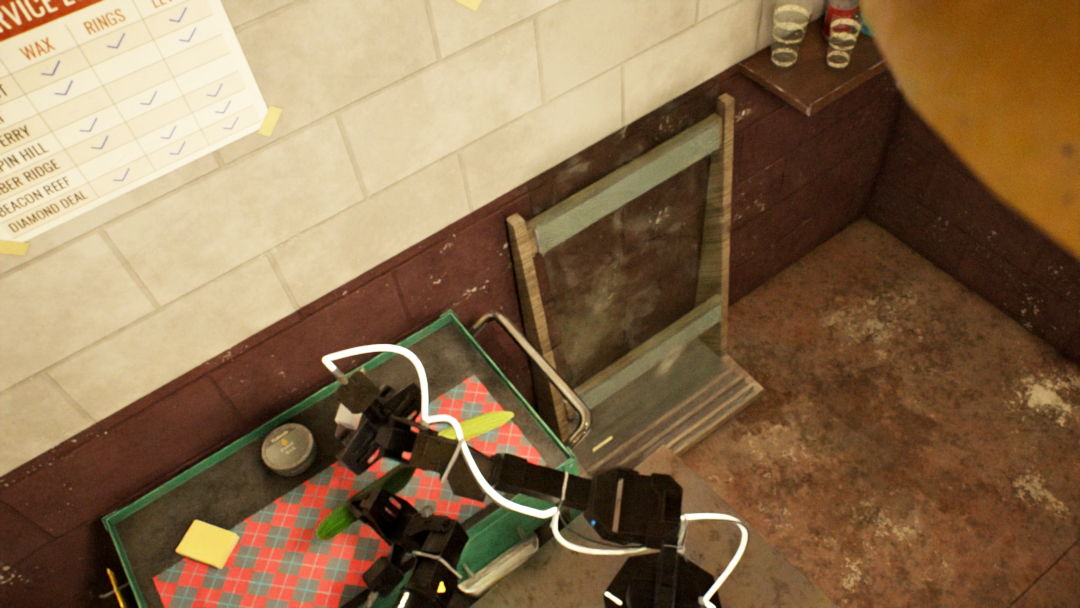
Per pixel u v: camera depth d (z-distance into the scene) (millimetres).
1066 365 2563
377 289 1695
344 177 1458
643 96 1815
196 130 1232
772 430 2511
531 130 1669
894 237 2933
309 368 1724
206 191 1310
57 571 1657
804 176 2525
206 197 1317
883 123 2621
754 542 1536
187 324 1457
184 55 1151
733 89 2004
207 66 1180
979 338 2649
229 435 1707
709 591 1390
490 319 1772
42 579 1646
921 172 2683
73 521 1596
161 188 1260
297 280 1547
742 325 2757
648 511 1125
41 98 1074
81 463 1514
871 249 2909
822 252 2919
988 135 200
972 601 2161
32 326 1277
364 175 1483
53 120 1101
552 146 1739
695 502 1593
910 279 2815
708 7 1756
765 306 2797
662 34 1723
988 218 2555
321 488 1565
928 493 2349
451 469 1092
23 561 1583
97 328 1350
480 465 1098
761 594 1477
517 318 2074
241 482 1590
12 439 1389
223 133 1262
